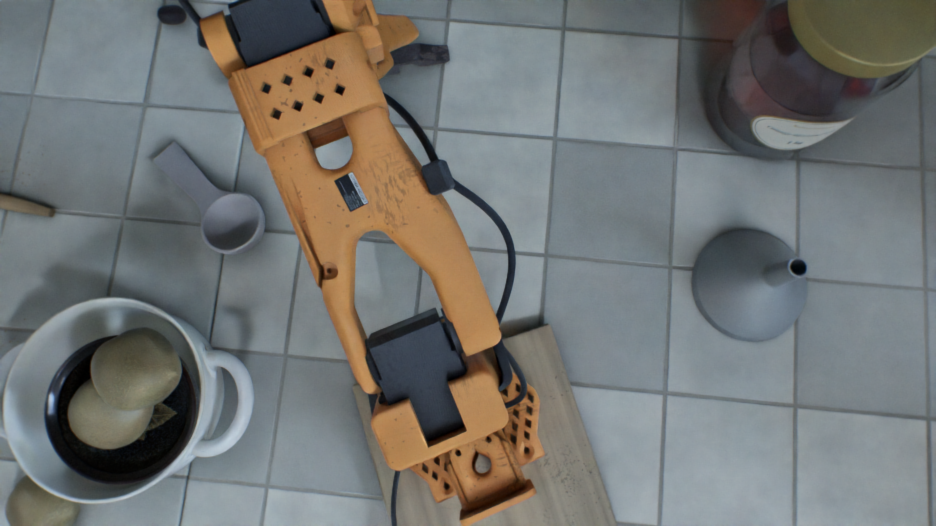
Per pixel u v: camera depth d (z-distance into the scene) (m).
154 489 0.489
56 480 0.426
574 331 0.502
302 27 0.232
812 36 0.381
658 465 0.483
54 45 0.554
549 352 0.486
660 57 0.539
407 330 0.243
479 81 0.539
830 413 0.487
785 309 0.476
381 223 0.242
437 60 0.535
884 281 0.503
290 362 0.503
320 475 0.488
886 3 0.379
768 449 0.483
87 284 0.517
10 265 0.521
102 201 0.529
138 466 0.415
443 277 0.243
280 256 0.517
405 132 0.533
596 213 0.517
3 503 0.490
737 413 0.488
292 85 0.230
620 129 0.529
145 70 0.548
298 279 0.514
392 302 0.509
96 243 0.523
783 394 0.490
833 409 0.487
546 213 0.518
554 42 0.543
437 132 0.532
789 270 0.426
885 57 0.374
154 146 0.536
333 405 0.496
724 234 0.509
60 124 0.541
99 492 0.425
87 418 0.386
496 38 0.545
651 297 0.505
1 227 0.527
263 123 0.228
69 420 0.396
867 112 0.526
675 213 0.516
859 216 0.512
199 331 0.479
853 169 0.518
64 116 0.542
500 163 0.526
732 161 0.522
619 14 0.546
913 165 0.518
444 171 0.239
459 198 0.522
